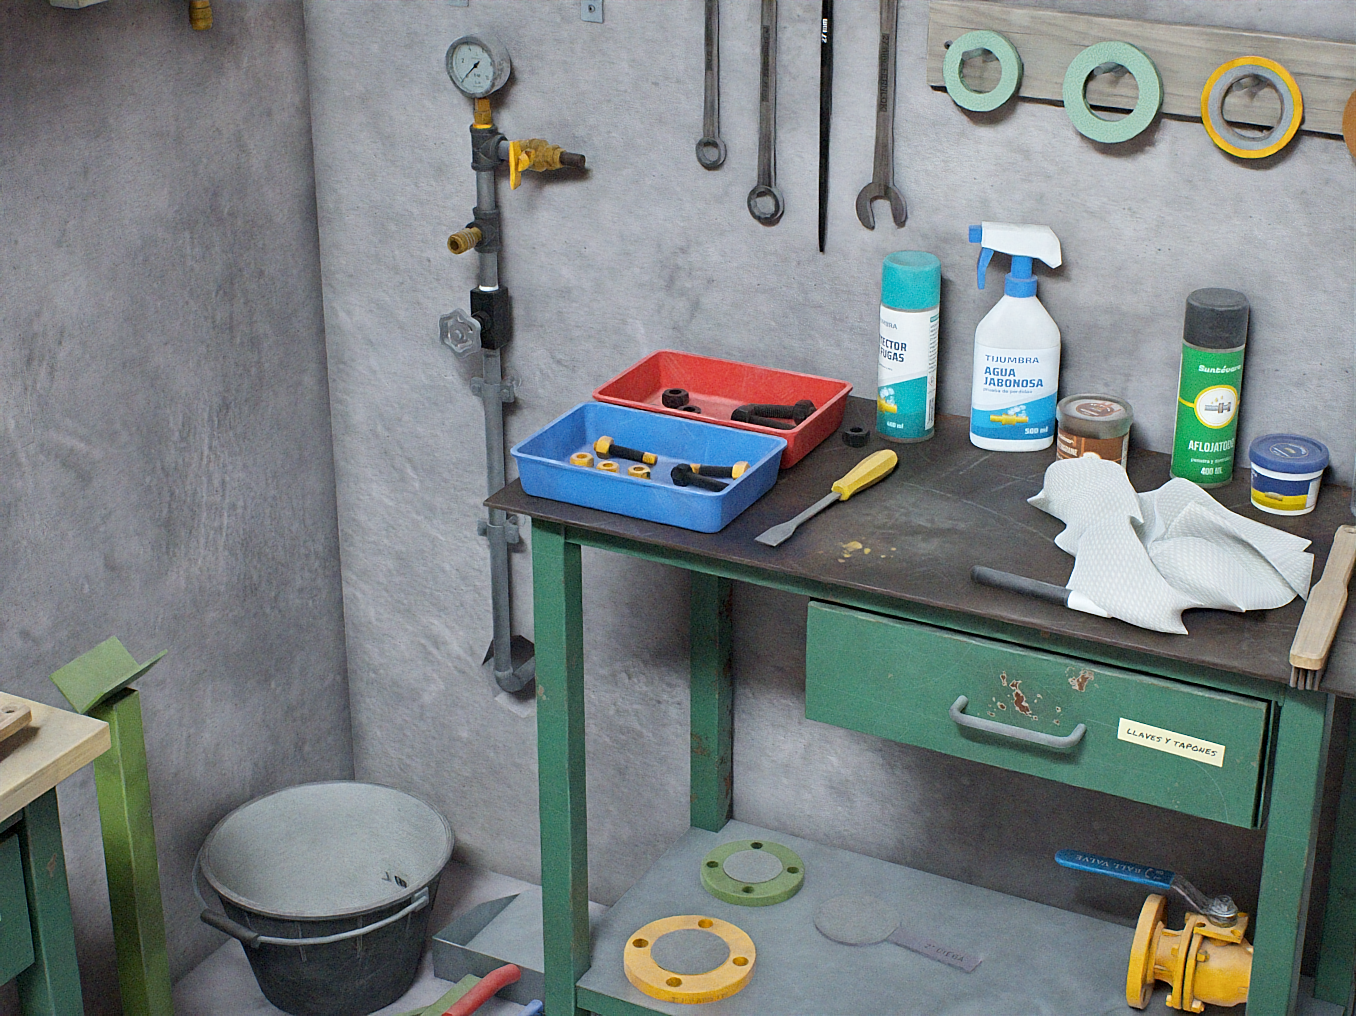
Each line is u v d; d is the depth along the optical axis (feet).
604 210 9.035
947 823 9.342
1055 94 7.946
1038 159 8.130
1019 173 8.182
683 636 9.614
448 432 9.796
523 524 9.789
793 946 8.950
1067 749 7.339
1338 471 8.038
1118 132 7.792
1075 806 9.032
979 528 7.726
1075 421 7.943
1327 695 6.869
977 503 7.910
